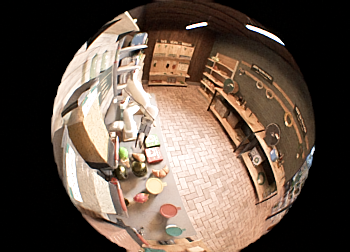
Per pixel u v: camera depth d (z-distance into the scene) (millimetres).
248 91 2140
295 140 753
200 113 2899
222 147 2222
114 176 544
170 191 662
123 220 330
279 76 909
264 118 1798
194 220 1046
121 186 566
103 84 724
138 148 845
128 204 459
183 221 489
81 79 212
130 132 832
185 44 2637
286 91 868
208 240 612
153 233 331
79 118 158
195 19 1131
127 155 722
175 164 1719
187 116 2670
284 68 495
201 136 2305
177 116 2580
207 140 2265
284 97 1014
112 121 958
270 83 1325
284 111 1124
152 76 3397
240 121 2296
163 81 3637
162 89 3429
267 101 1614
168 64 3127
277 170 1019
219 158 1998
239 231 625
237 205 1265
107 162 344
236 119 2293
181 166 1717
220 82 2996
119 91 1344
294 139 799
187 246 230
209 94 3684
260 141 1431
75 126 145
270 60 910
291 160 803
